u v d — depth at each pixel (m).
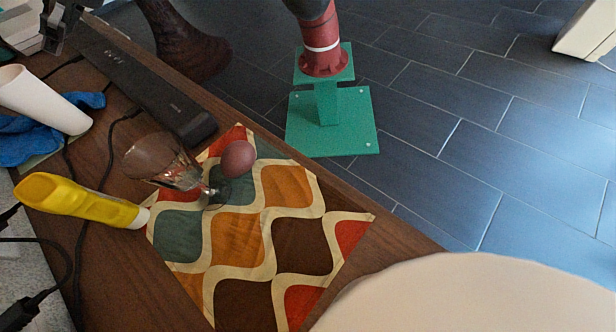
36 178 0.262
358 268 0.312
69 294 0.329
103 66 0.534
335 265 0.316
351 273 0.309
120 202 0.325
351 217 0.349
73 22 0.363
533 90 1.126
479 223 0.820
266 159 0.421
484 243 0.784
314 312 0.290
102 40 0.602
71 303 0.322
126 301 0.317
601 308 0.068
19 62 0.703
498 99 1.117
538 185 0.873
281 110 1.217
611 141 0.942
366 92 1.211
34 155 0.481
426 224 0.836
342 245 0.329
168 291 0.319
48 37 0.365
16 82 0.386
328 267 0.315
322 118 1.065
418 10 1.616
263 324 0.287
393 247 0.322
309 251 0.328
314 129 1.110
